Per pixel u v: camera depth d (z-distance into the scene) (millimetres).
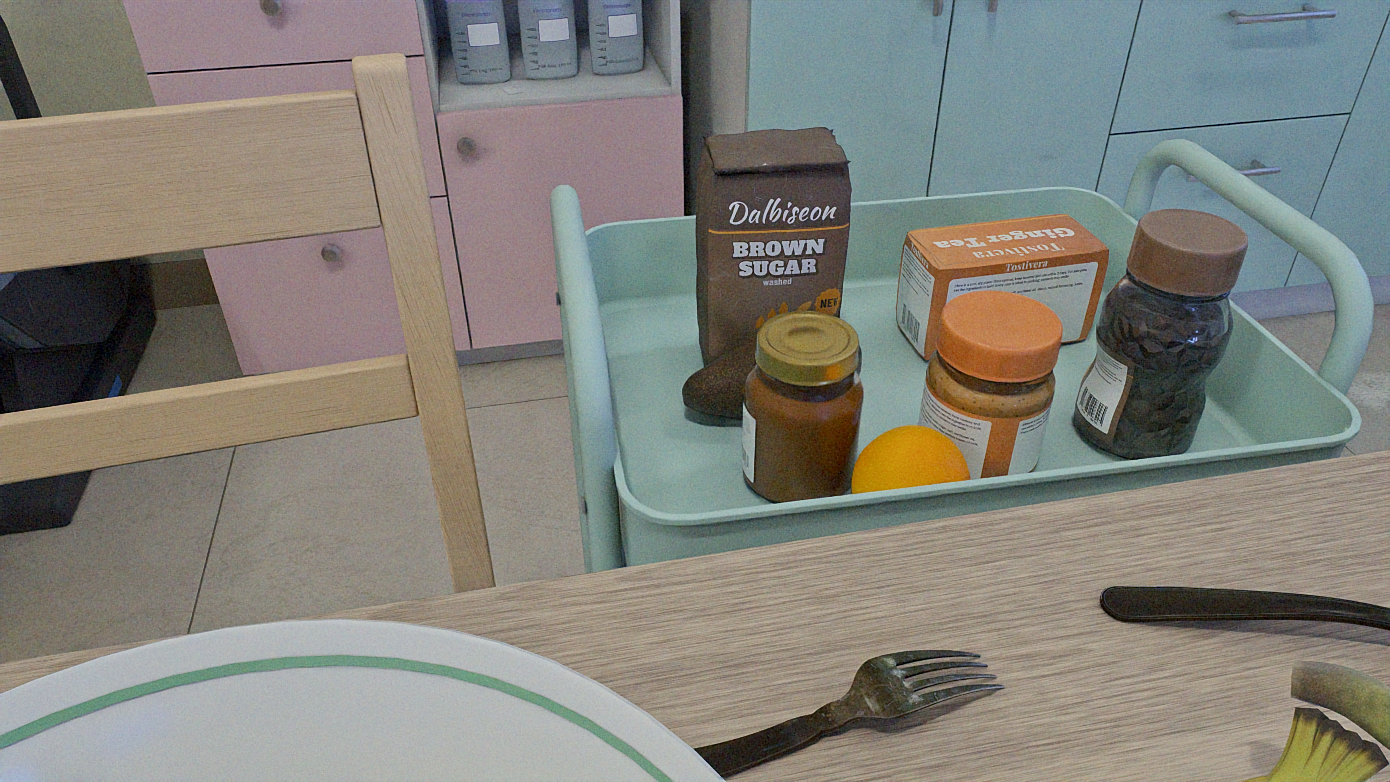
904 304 730
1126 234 751
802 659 391
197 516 1548
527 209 1679
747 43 1440
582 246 569
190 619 1382
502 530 1521
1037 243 699
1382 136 1746
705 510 591
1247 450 526
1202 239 556
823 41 1443
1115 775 350
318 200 627
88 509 1562
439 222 1660
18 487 1509
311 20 1446
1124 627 404
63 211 591
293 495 1587
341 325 1730
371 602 1405
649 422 660
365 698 268
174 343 1945
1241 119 1666
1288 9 1568
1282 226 597
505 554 1480
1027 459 585
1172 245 549
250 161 606
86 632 1363
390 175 633
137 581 1438
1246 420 641
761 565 432
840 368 539
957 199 779
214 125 592
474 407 1776
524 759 262
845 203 625
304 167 616
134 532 1520
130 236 607
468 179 1628
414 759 273
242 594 1417
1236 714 370
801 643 398
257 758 272
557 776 258
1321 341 1937
